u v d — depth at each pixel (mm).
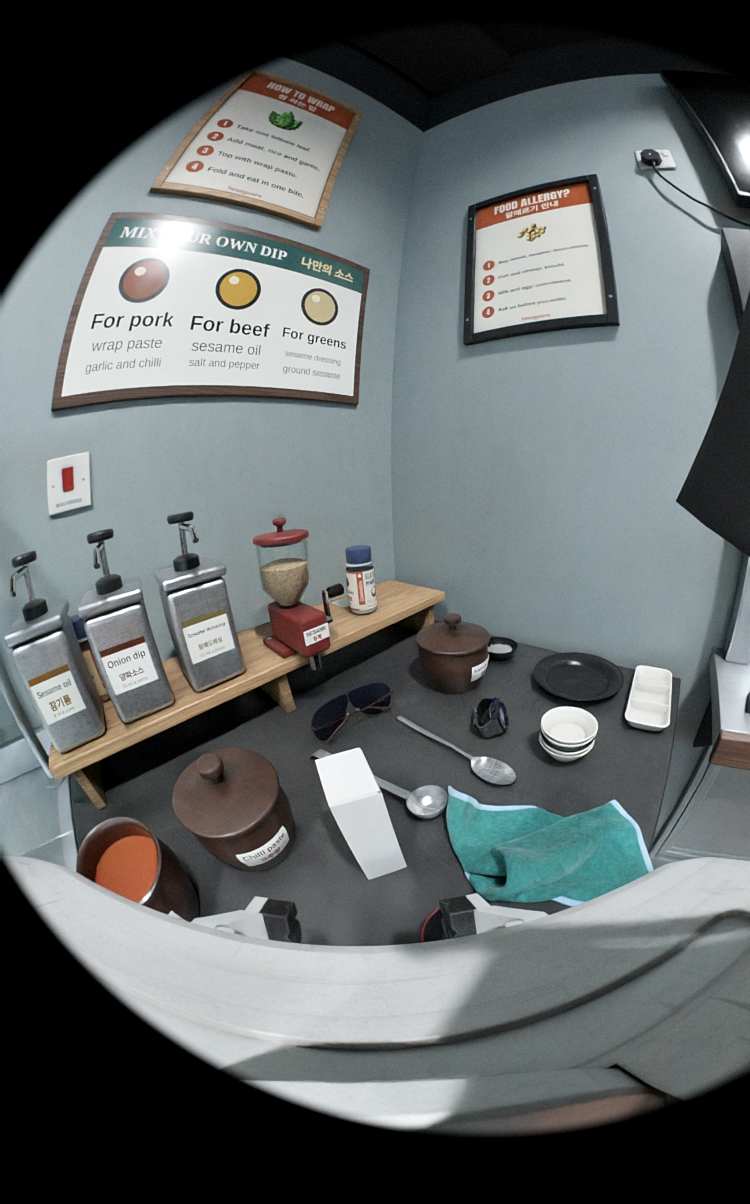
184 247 229
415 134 452
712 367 445
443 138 459
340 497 746
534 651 722
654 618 618
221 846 176
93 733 190
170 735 353
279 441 580
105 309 168
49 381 135
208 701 345
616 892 64
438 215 587
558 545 688
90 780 169
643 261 430
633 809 321
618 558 631
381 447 823
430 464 800
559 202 441
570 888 224
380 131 363
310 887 209
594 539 647
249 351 450
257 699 497
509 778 383
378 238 591
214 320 363
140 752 294
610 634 673
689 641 589
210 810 187
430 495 821
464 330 645
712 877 53
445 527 820
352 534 797
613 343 523
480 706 513
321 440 667
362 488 798
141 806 212
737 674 462
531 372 620
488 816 325
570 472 638
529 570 735
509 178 462
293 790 330
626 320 495
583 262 482
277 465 589
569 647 728
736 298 347
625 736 452
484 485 740
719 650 547
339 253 525
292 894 195
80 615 191
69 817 115
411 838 293
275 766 362
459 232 582
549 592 723
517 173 447
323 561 735
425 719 501
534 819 316
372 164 434
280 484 605
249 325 427
